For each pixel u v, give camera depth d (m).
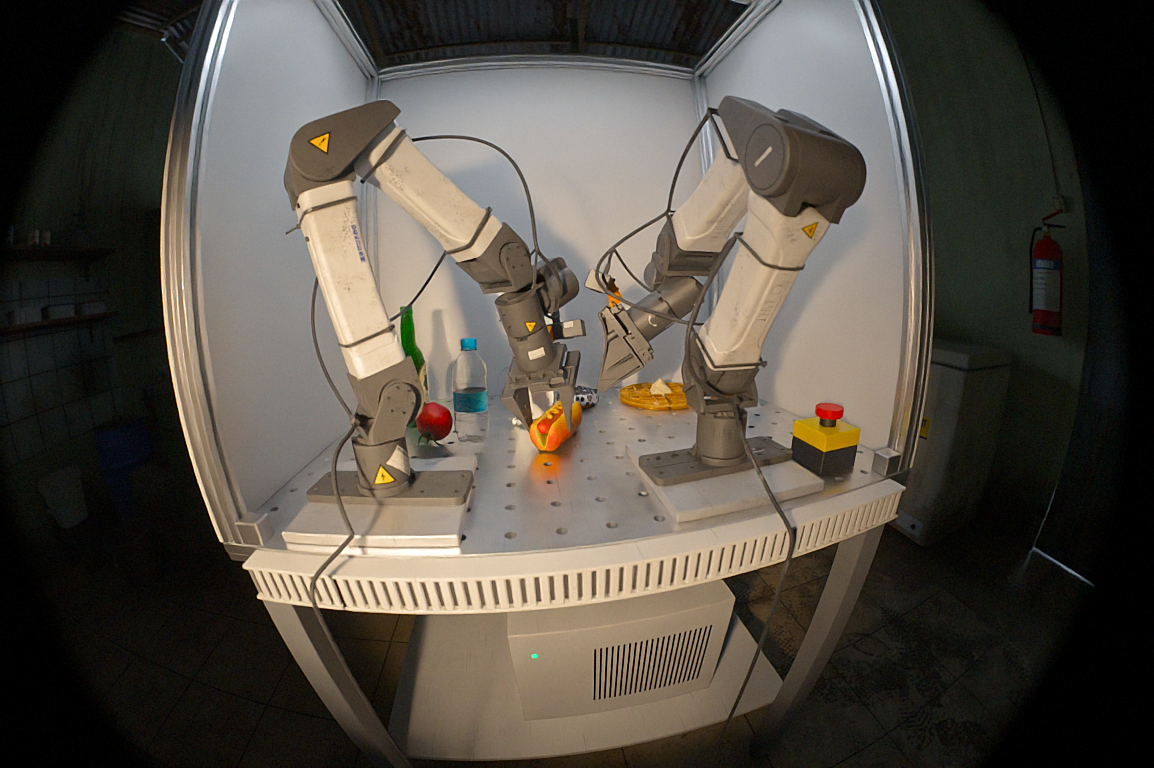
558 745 0.522
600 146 0.816
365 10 1.687
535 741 0.531
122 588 0.844
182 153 0.217
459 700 0.622
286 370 0.479
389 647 0.978
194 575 1.097
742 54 0.598
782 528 0.328
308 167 0.276
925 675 0.580
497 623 0.861
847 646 0.805
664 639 0.559
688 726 0.534
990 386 0.933
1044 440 0.788
